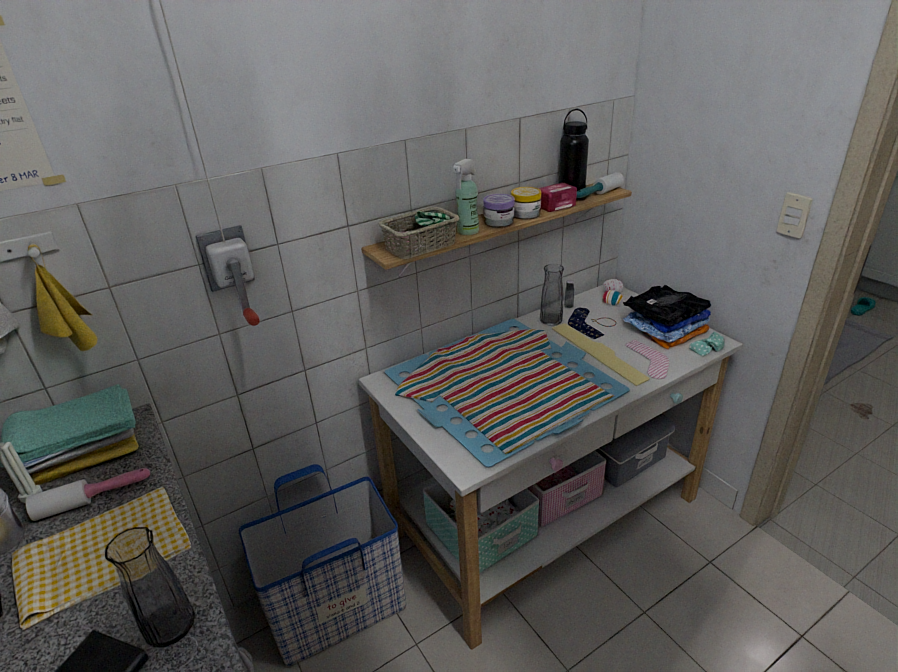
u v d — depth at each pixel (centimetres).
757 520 217.8
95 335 131.7
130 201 132.0
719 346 188.1
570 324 206.9
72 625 100.2
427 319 193.8
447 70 161.6
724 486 225.3
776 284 181.9
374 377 185.3
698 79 181.8
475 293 200.7
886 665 174.3
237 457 175.6
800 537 214.0
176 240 140.8
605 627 188.0
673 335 188.8
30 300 129.3
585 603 195.4
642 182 212.4
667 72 189.9
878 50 139.8
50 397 139.9
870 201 157.3
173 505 122.4
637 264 227.0
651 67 194.2
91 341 130.1
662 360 185.6
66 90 118.1
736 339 200.4
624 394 172.6
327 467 196.7
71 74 117.5
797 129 162.2
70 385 141.2
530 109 182.2
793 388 186.8
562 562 209.2
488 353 191.7
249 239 150.3
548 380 178.0
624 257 231.6
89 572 108.7
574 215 211.3
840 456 247.5
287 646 175.8
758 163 174.4
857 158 150.9
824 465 243.5
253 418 173.0
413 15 150.2
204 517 178.0
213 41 128.5
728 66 172.6
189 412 161.1
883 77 140.7
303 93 143.3
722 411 215.3
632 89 202.2
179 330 150.2
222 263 142.3
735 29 167.5
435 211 177.9
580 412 164.3
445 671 178.4
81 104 120.4
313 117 147.0
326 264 165.2
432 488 196.5
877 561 204.2
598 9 180.6
